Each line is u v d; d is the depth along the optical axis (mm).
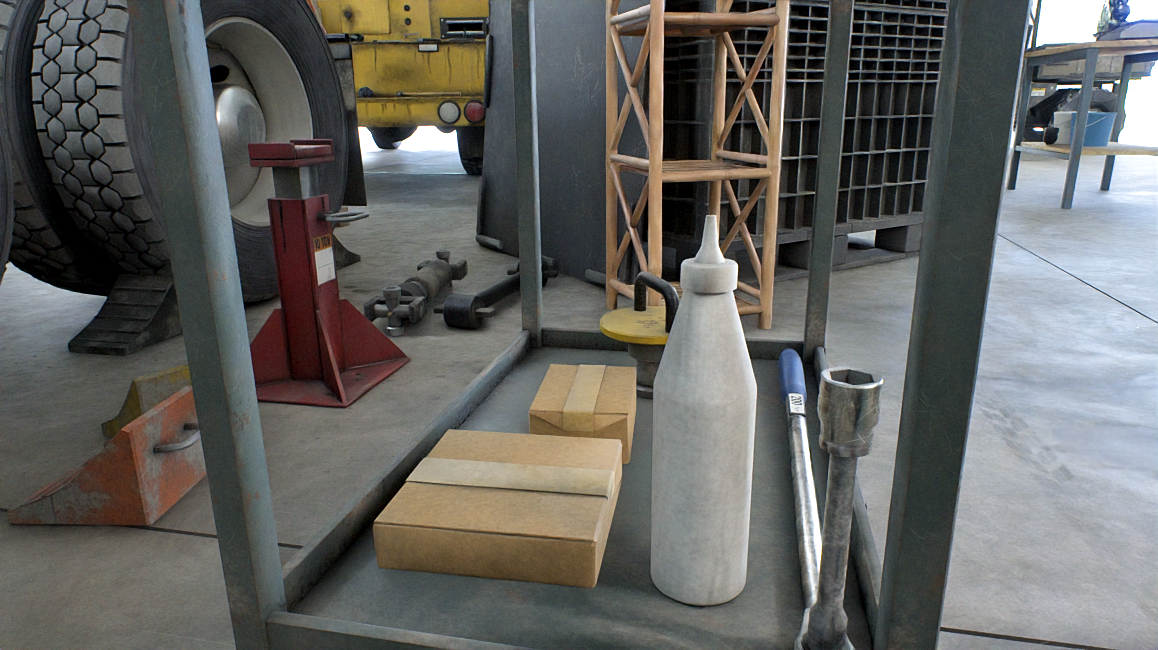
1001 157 351
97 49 1726
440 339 1938
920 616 424
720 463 553
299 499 1159
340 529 663
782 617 578
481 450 761
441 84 4309
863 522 650
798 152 2429
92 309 2270
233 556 525
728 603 595
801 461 773
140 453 1069
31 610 911
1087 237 3219
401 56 4267
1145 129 13121
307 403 1521
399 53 4262
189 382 1300
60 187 1834
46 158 1821
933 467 399
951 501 402
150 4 423
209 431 499
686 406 544
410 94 4254
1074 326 1980
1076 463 1242
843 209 2631
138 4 425
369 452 1312
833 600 500
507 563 621
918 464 400
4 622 891
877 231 2931
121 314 1937
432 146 10830
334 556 655
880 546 1018
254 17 2187
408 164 7624
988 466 1235
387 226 3751
